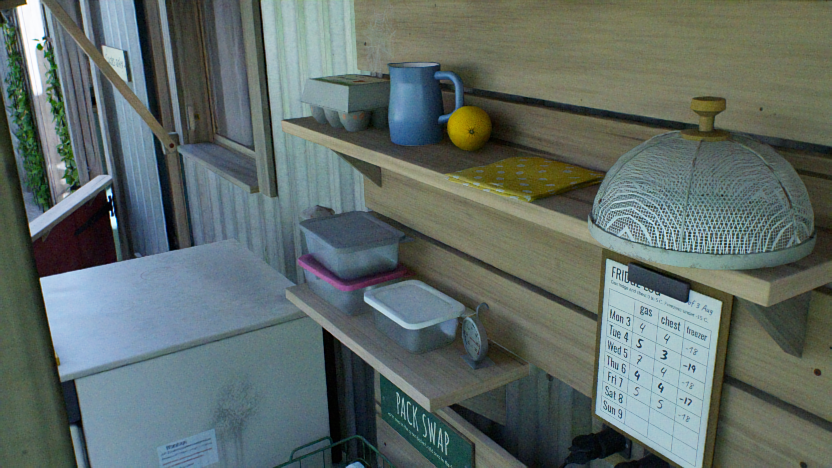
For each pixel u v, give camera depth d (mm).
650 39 783
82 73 3897
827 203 658
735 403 782
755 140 636
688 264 581
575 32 870
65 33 3809
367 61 1291
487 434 1422
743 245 571
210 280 1681
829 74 635
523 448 1310
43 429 231
